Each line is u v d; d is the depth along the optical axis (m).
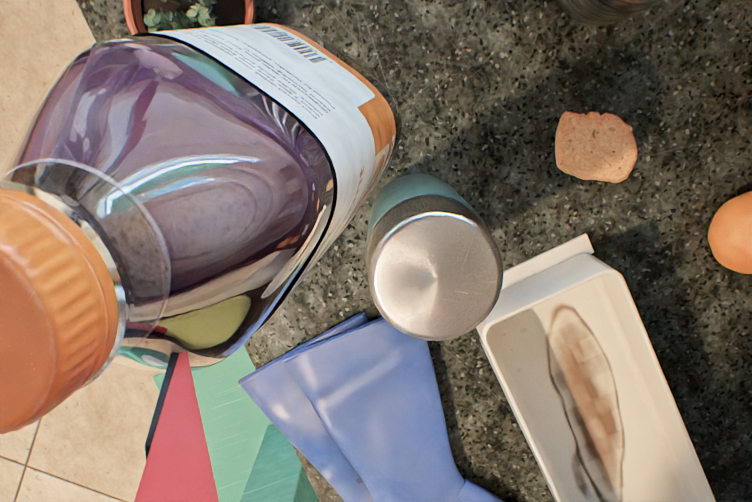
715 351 0.661
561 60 0.601
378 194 0.622
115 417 1.669
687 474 0.666
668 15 0.590
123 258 0.169
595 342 0.658
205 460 0.153
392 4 0.593
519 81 0.606
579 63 0.601
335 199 0.221
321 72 0.267
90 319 0.141
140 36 0.206
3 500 1.731
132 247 0.167
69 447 1.691
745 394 0.670
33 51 1.470
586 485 0.694
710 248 0.637
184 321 0.182
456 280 0.408
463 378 0.673
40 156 0.165
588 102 0.609
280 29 0.291
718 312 0.651
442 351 0.667
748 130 0.611
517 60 0.602
